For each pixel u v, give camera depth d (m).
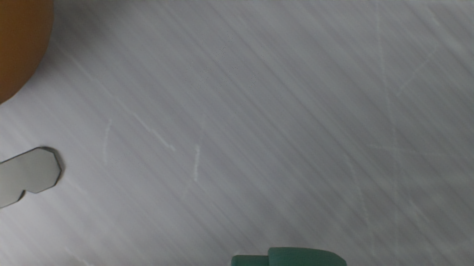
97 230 0.282
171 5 0.281
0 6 0.235
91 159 0.282
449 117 0.281
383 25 0.281
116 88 0.282
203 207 0.282
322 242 0.282
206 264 0.282
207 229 0.282
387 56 0.281
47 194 0.282
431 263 0.282
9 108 0.282
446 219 0.282
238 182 0.282
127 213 0.282
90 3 0.281
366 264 0.282
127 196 0.282
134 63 0.281
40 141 0.282
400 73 0.281
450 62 0.281
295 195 0.282
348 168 0.281
